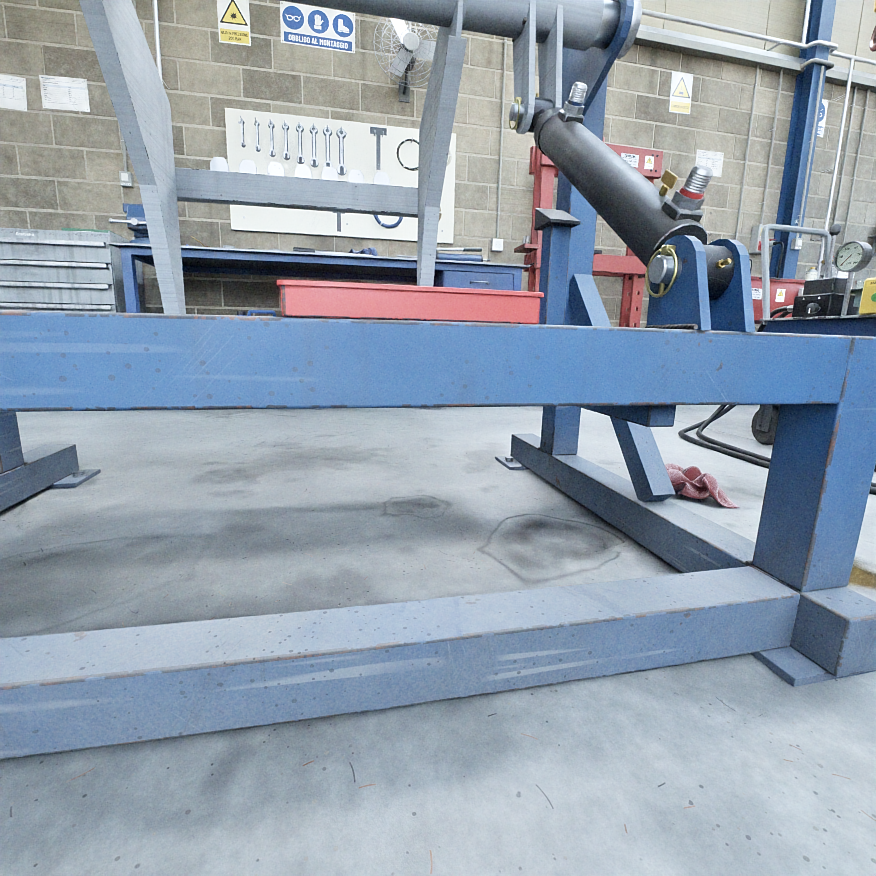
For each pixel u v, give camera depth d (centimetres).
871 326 150.2
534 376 45.1
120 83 82.8
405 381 42.6
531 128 91.0
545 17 87.6
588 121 112.4
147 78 95.9
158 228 101.4
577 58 106.1
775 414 187.7
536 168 328.4
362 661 47.6
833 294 169.2
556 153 76.9
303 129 321.0
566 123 77.2
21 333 35.4
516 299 43.8
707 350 48.7
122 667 43.4
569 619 52.9
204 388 39.1
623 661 55.0
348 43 318.3
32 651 45.1
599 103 112.0
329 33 314.6
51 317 35.6
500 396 44.8
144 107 94.3
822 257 421.2
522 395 45.3
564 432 128.3
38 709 41.6
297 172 122.0
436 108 101.4
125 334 37.0
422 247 114.4
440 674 49.9
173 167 111.6
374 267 309.0
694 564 77.4
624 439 98.3
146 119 95.3
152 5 281.9
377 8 84.0
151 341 37.5
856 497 57.7
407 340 41.8
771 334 50.0
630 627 54.1
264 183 117.4
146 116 95.3
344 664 47.2
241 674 45.0
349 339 40.8
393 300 41.0
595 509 107.4
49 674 42.1
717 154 392.0
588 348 45.7
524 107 89.3
